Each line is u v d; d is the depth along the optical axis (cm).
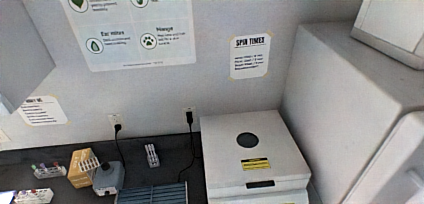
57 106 105.2
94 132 117.7
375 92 52.6
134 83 100.8
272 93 111.0
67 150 121.6
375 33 65.1
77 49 88.8
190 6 82.0
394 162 49.4
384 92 50.3
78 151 116.9
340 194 69.8
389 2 59.7
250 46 94.0
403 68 57.3
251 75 103.2
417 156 47.0
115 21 83.1
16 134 114.1
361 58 62.5
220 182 77.3
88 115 110.2
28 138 116.5
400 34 58.2
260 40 92.7
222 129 97.3
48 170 114.7
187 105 111.4
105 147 122.6
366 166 59.3
